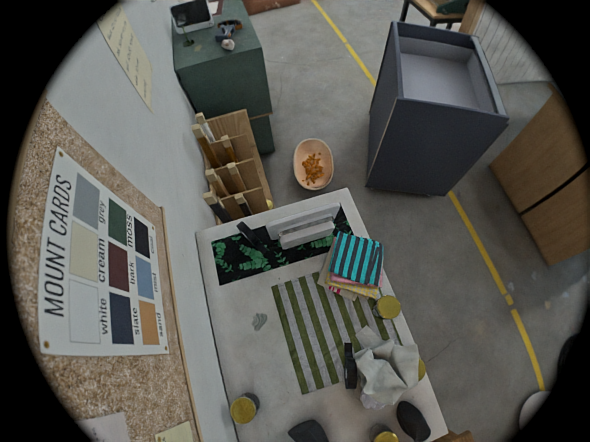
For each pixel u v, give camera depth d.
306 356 0.770
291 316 0.815
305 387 0.738
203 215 1.133
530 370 1.472
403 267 1.771
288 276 0.863
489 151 2.122
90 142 0.444
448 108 1.171
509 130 2.213
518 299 1.653
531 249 1.783
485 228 1.858
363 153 2.134
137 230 0.521
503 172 1.928
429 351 1.564
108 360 0.328
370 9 3.014
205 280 0.866
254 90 1.575
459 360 1.534
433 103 1.168
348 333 0.791
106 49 0.563
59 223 0.310
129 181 0.543
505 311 1.629
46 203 0.292
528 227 1.832
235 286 0.856
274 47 2.717
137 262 0.487
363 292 0.820
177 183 0.907
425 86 1.475
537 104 2.361
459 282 1.718
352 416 0.705
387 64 1.550
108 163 0.474
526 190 1.762
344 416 0.706
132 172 0.591
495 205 1.926
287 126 2.266
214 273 0.875
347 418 0.703
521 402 1.399
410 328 1.622
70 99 0.395
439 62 1.565
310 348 0.778
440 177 1.680
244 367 0.764
